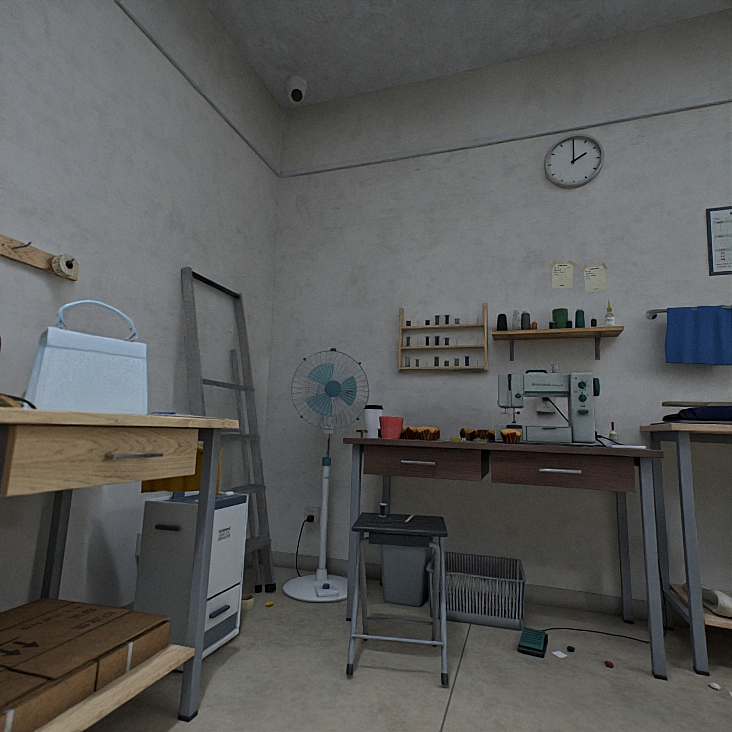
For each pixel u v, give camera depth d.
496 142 2.647
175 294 2.152
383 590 2.210
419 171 2.784
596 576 2.216
